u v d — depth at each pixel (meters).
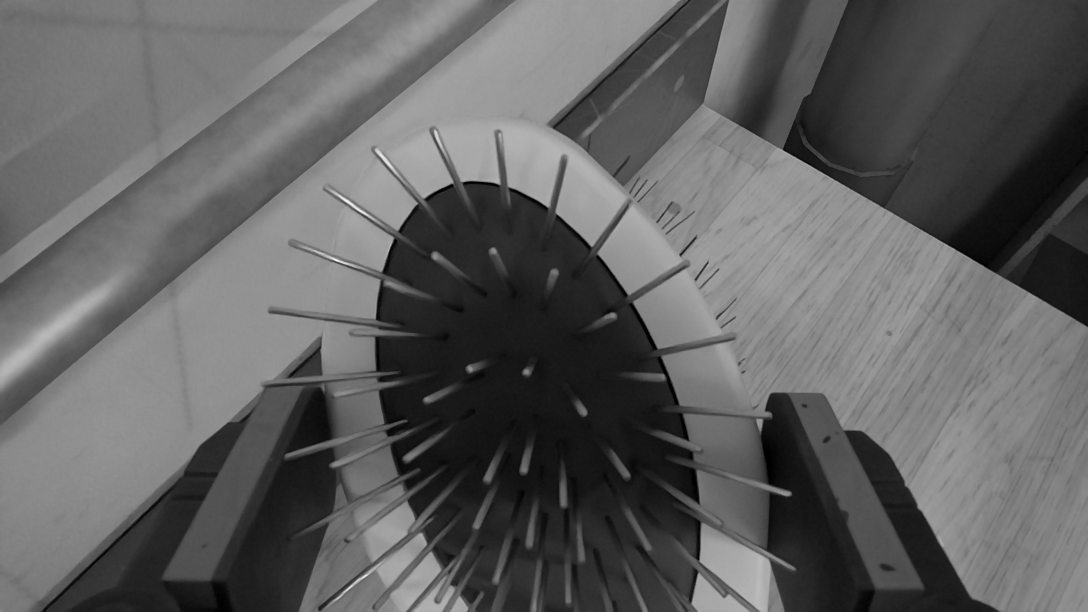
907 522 0.092
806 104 0.601
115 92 0.194
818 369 0.431
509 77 0.344
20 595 0.274
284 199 0.269
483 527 0.110
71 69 0.181
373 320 0.101
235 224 0.175
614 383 0.105
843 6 0.791
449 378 0.106
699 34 0.442
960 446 0.410
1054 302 1.091
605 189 0.101
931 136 0.983
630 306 0.104
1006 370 0.432
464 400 0.106
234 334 0.290
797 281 0.458
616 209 0.101
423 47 0.193
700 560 0.112
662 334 0.104
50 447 0.245
